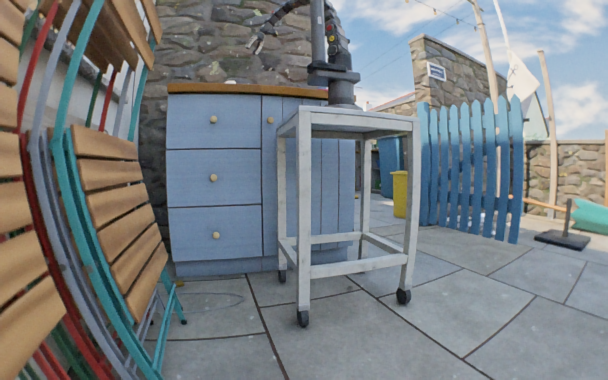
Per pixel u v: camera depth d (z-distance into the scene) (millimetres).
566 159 1682
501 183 1267
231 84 1031
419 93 2087
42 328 171
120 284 348
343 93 871
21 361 110
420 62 2010
